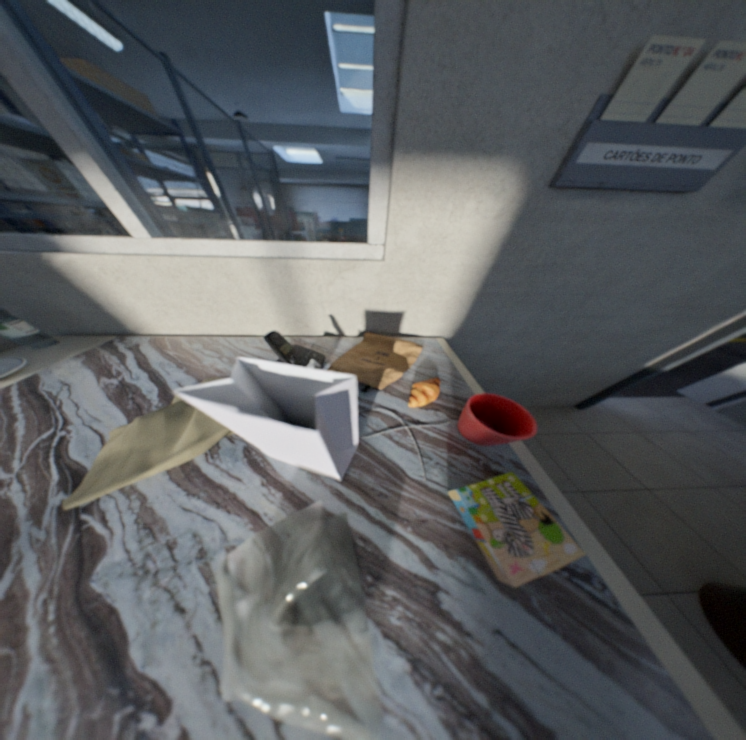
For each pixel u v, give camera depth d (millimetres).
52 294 580
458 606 206
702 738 154
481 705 163
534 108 338
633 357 908
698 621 581
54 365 529
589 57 302
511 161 389
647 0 269
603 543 723
